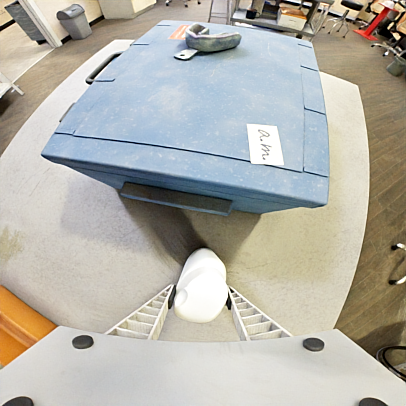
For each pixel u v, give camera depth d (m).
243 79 0.180
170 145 0.152
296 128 0.164
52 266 0.263
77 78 0.380
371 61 1.882
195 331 0.249
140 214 0.297
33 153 0.317
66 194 0.299
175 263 0.280
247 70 0.186
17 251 0.264
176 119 0.160
